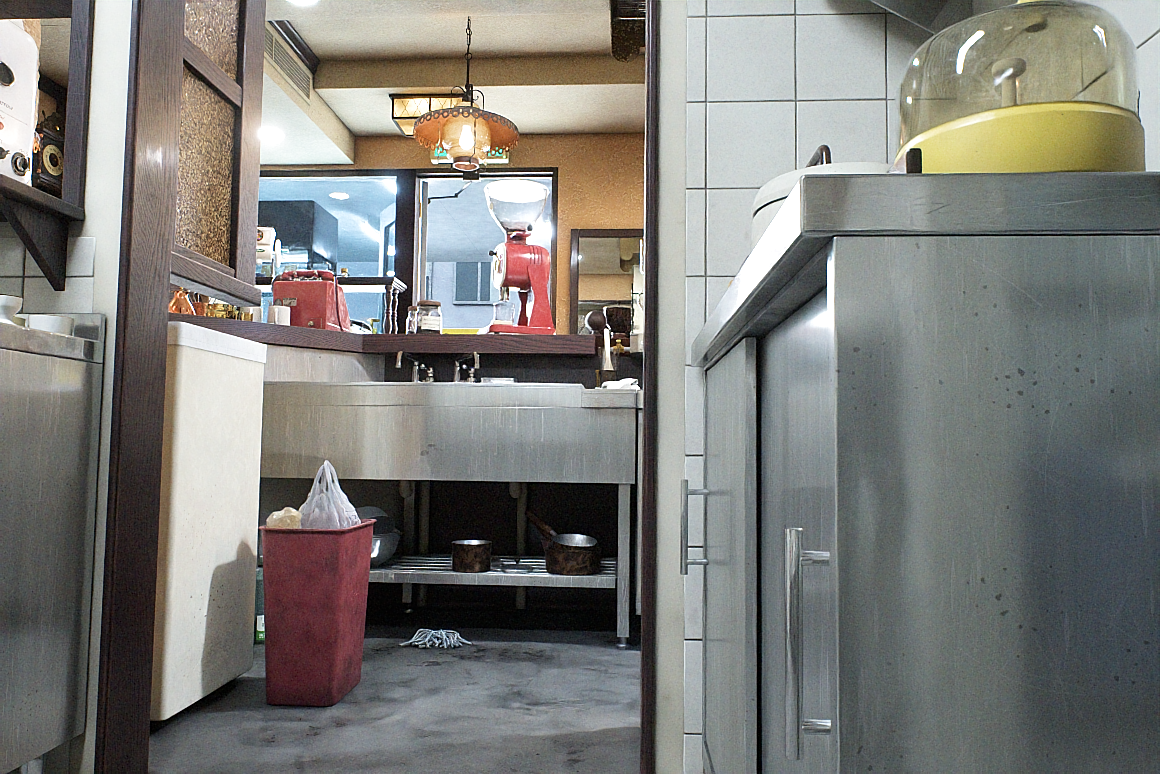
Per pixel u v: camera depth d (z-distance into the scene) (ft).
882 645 1.577
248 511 6.825
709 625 4.106
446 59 13.783
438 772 5.055
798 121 4.551
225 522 6.435
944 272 1.616
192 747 5.411
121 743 4.707
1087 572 1.562
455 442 8.365
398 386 8.442
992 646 1.564
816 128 4.542
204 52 5.792
